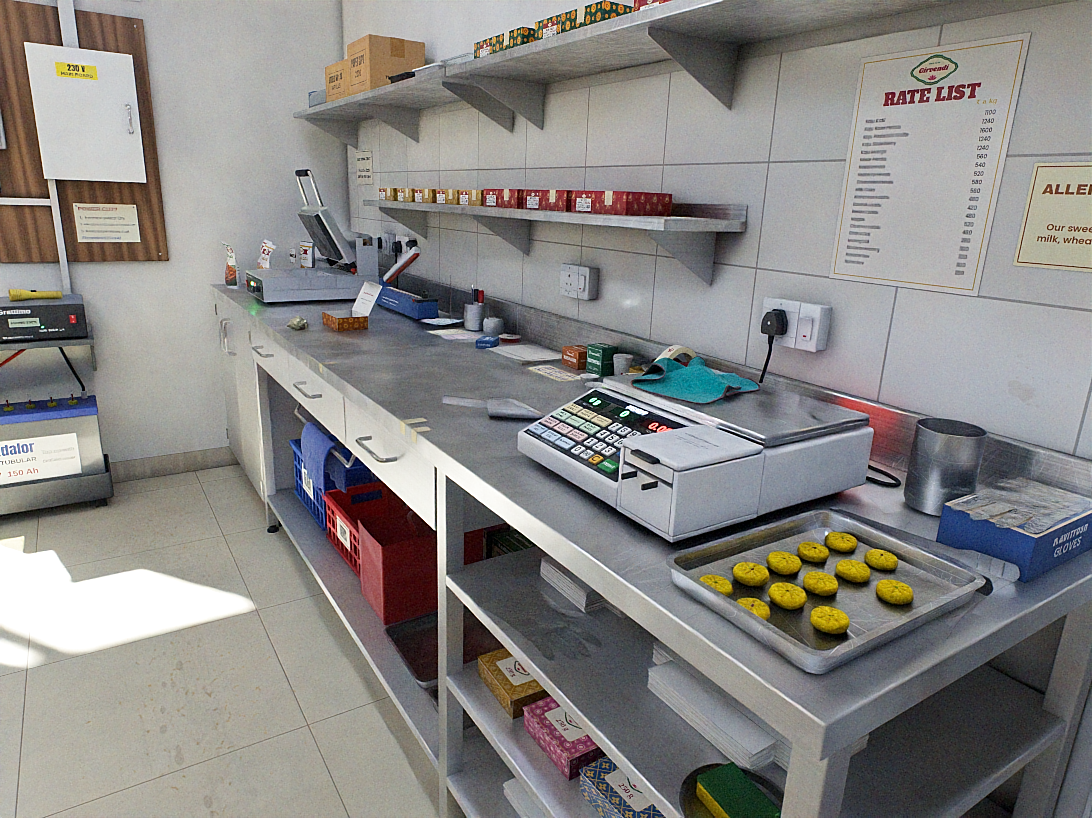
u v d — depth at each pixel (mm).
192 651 2072
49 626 2162
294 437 2795
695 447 923
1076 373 982
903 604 780
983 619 769
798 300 1348
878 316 1216
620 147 1724
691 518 896
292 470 2824
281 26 3109
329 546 2379
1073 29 938
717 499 914
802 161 1305
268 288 2632
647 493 915
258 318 2376
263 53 3098
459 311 2537
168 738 1743
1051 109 969
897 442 1199
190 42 2945
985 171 1046
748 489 943
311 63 3210
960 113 1065
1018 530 848
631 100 1671
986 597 813
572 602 1252
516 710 1277
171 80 2943
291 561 2594
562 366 1860
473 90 2029
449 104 2454
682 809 816
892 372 1207
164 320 3151
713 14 1175
